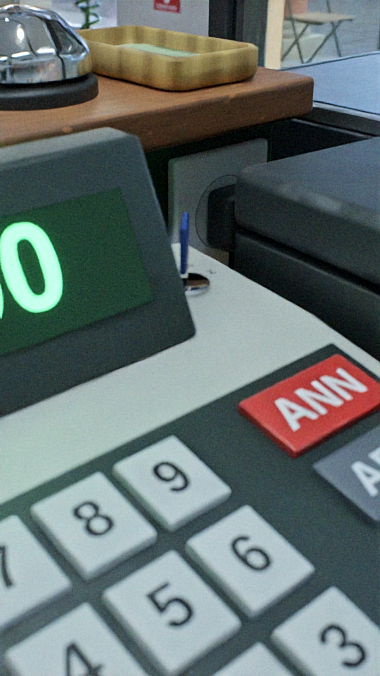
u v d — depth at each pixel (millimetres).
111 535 269
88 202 341
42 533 270
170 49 549
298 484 305
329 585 271
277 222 423
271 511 292
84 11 3353
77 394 329
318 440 321
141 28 585
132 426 318
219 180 541
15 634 241
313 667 242
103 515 274
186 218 399
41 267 326
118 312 345
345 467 310
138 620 246
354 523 294
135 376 343
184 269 396
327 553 281
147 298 354
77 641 237
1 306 314
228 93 486
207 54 484
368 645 251
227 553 270
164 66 476
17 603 244
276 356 366
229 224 529
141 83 498
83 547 264
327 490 305
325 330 387
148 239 359
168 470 295
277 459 313
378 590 272
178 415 326
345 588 271
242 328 381
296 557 273
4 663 233
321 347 374
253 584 262
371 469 310
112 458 301
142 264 354
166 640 242
